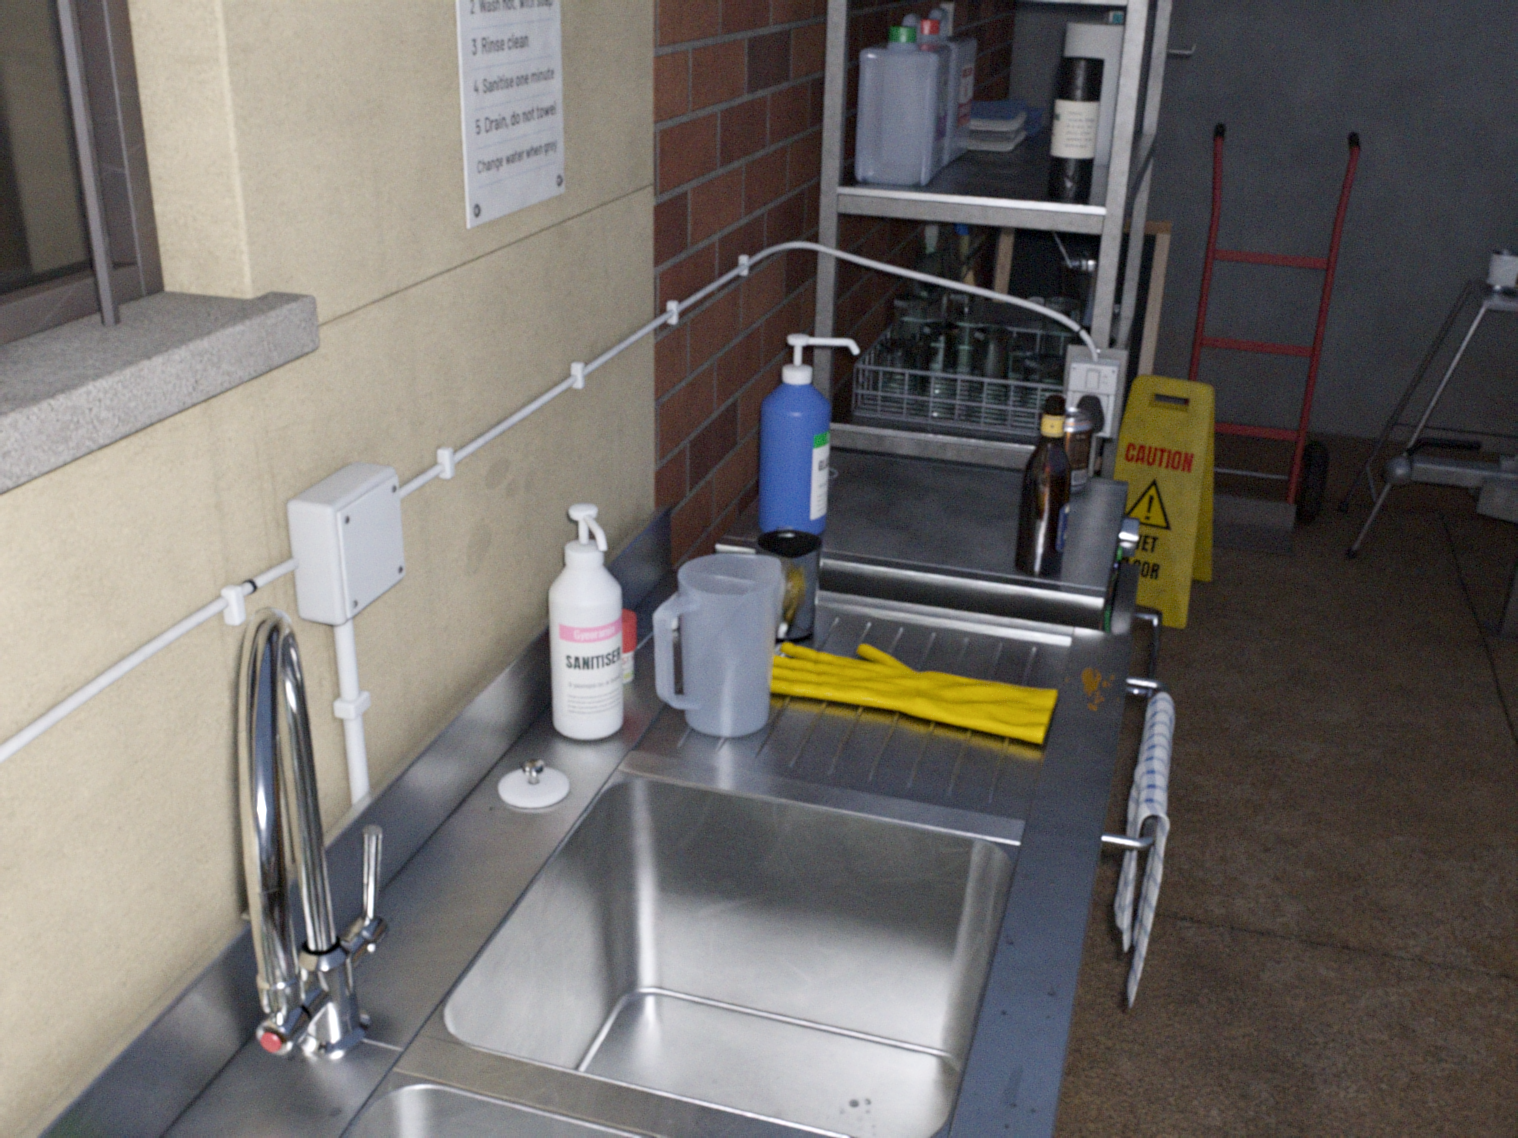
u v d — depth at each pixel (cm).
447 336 131.3
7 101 91.0
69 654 90.1
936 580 185.0
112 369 86.5
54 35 93.9
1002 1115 104.2
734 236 208.2
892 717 157.7
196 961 103.4
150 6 96.4
